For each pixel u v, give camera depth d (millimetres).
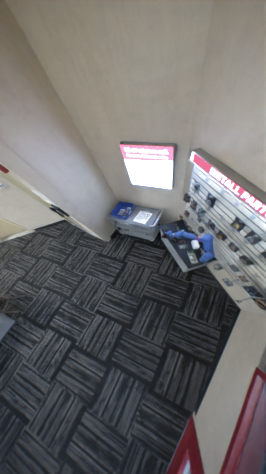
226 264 1791
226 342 2028
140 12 726
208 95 885
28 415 2064
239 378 1475
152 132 1286
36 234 3749
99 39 859
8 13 865
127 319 2448
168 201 2230
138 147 1423
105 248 3199
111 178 2149
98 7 753
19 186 2387
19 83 1038
